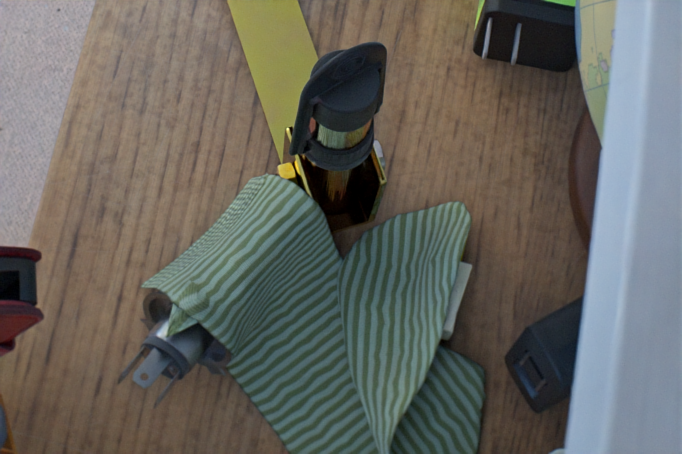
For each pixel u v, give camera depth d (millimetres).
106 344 579
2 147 1471
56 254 596
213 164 617
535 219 608
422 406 561
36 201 1445
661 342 160
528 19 602
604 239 179
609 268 172
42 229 601
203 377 573
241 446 560
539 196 613
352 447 558
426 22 651
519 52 630
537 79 639
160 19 648
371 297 578
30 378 571
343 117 505
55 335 580
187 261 573
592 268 183
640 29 182
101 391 569
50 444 558
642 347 160
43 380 570
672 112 174
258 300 559
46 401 566
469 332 585
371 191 583
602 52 443
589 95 465
